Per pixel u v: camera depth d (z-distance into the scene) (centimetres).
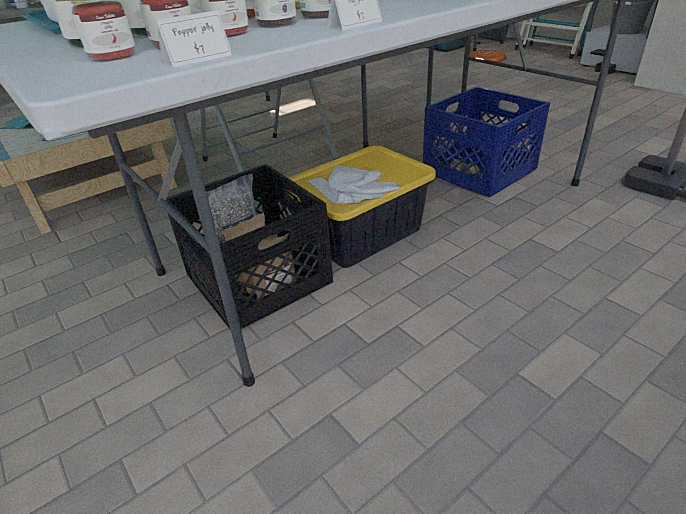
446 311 129.2
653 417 99.6
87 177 212.6
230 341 124.6
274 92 300.2
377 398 107.4
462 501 87.8
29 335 130.9
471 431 99.4
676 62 251.8
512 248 150.9
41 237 172.8
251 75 69.8
